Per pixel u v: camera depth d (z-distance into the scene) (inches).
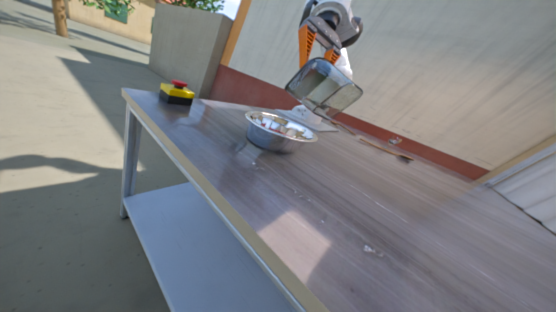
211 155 12.29
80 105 64.10
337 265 7.56
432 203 18.72
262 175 12.18
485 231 16.65
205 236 26.88
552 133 46.09
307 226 9.11
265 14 91.87
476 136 54.23
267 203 9.68
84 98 70.10
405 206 15.63
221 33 106.22
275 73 94.02
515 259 13.57
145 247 22.95
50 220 28.23
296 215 9.59
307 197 11.58
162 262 21.87
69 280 22.87
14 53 88.49
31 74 73.51
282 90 93.12
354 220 11.02
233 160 12.70
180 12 123.75
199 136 14.37
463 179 40.66
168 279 20.53
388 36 63.09
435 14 55.27
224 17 100.97
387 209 13.91
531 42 45.78
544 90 45.77
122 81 106.75
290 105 91.69
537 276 12.38
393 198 16.35
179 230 26.35
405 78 62.15
